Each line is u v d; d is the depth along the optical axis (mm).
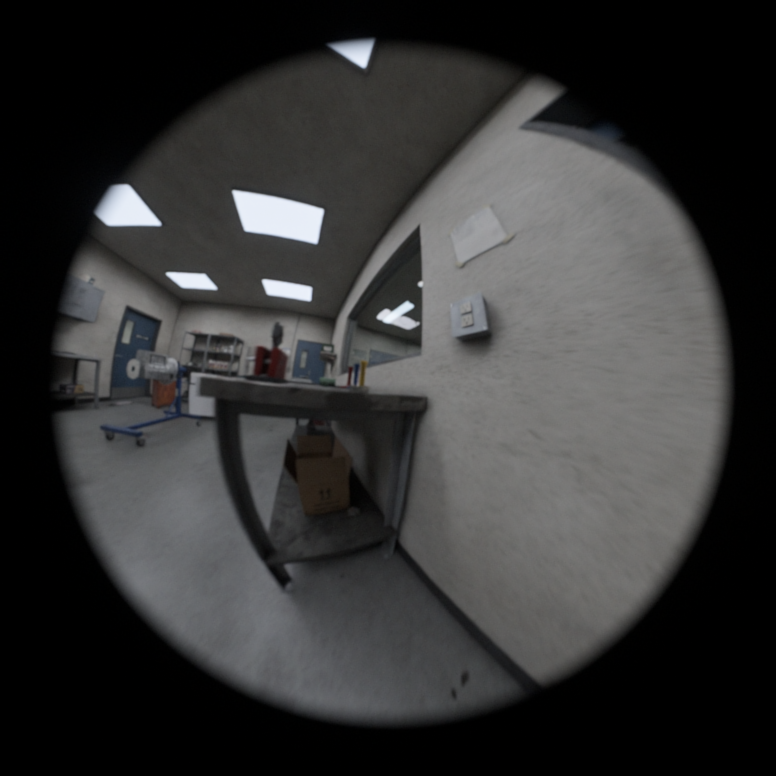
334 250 1473
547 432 157
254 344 2695
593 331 84
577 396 115
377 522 460
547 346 168
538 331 182
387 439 653
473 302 284
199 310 1471
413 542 375
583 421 100
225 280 1284
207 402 1169
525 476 171
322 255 1534
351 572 284
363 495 655
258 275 1555
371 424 824
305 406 266
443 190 353
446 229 384
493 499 212
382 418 434
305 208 687
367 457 840
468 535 221
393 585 239
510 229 173
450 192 316
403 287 2436
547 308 157
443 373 416
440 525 307
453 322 341
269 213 579
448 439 369
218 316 1905
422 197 539
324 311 3448
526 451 185
